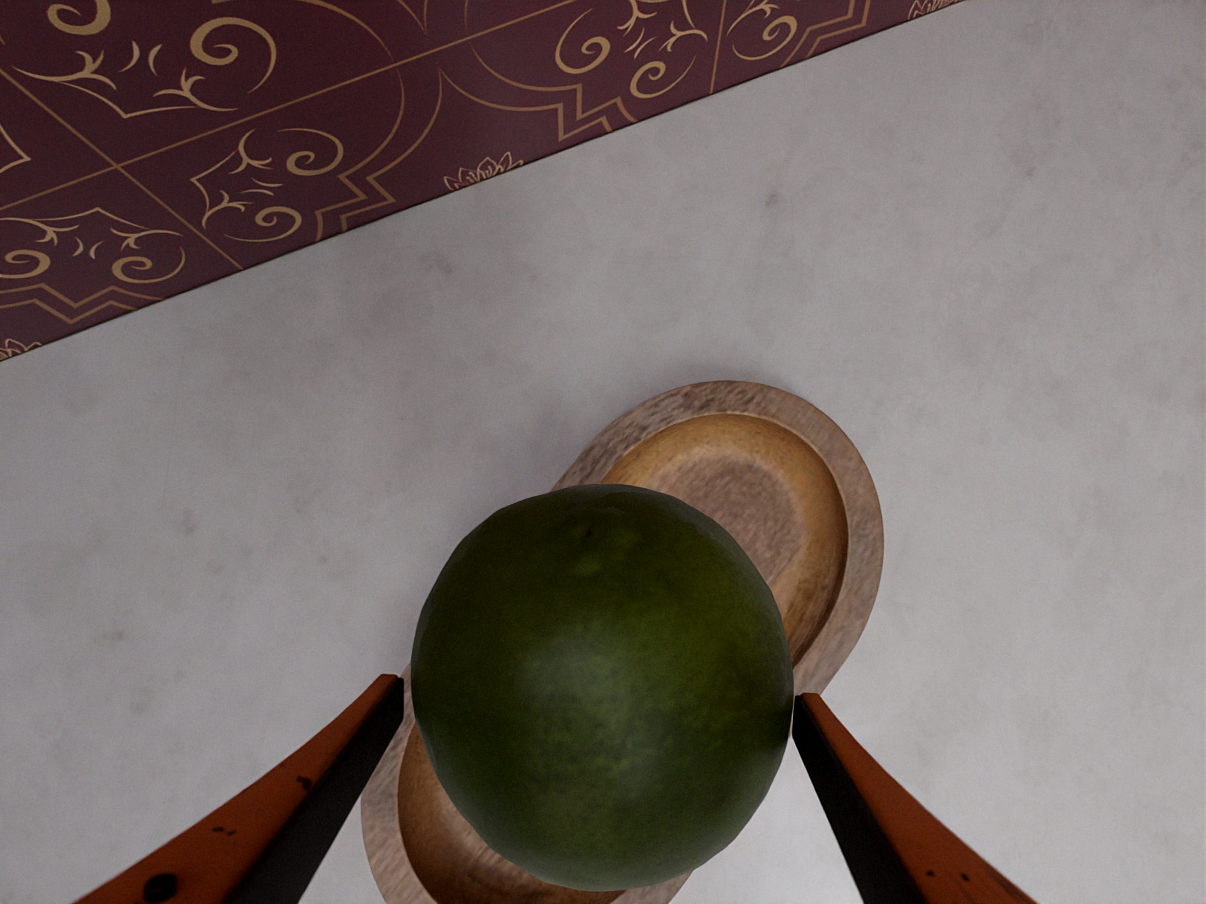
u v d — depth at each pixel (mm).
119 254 313
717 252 351
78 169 264
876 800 100
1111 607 317
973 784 305
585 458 301
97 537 333
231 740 315
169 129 263
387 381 343
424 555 328
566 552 118
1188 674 311
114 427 342
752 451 320
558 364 343
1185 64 363
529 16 277
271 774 99
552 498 135
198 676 321
